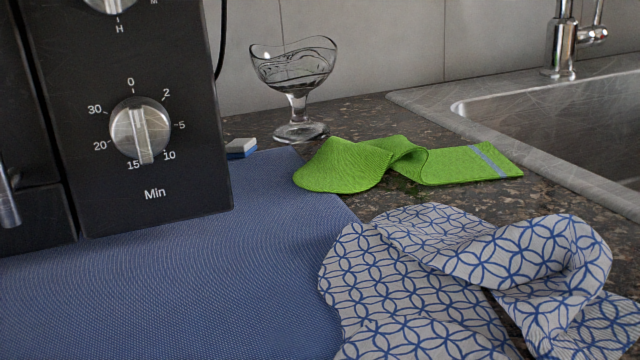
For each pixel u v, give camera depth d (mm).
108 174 375
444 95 748
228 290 346
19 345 311
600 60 869
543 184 459
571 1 761
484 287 329
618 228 382
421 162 482
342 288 333
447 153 536
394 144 525
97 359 294
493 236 326
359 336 285
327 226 414
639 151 837
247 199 476
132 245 413
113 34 345
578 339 277
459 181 473
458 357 265
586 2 867
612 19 894
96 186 376
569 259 328
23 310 343
